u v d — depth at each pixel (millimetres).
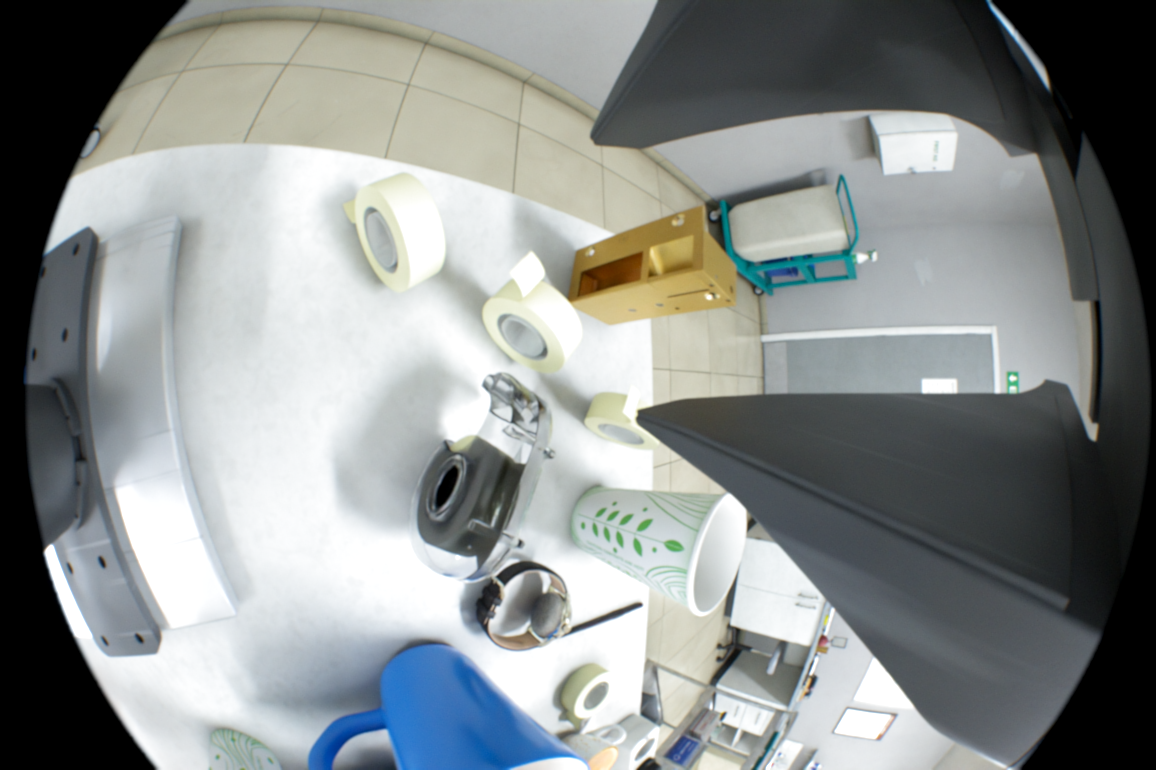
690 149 1531
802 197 1574
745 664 2560
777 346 2695
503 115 997
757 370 2691
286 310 123
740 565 2329
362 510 152
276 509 119
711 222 2145
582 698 237
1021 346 1101
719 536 233
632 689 321
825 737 1929
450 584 185
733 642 2487
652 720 1361
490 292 206
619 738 243
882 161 1046
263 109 419
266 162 98
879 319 2042
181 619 57
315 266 131
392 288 152
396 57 664
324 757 74
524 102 1055
